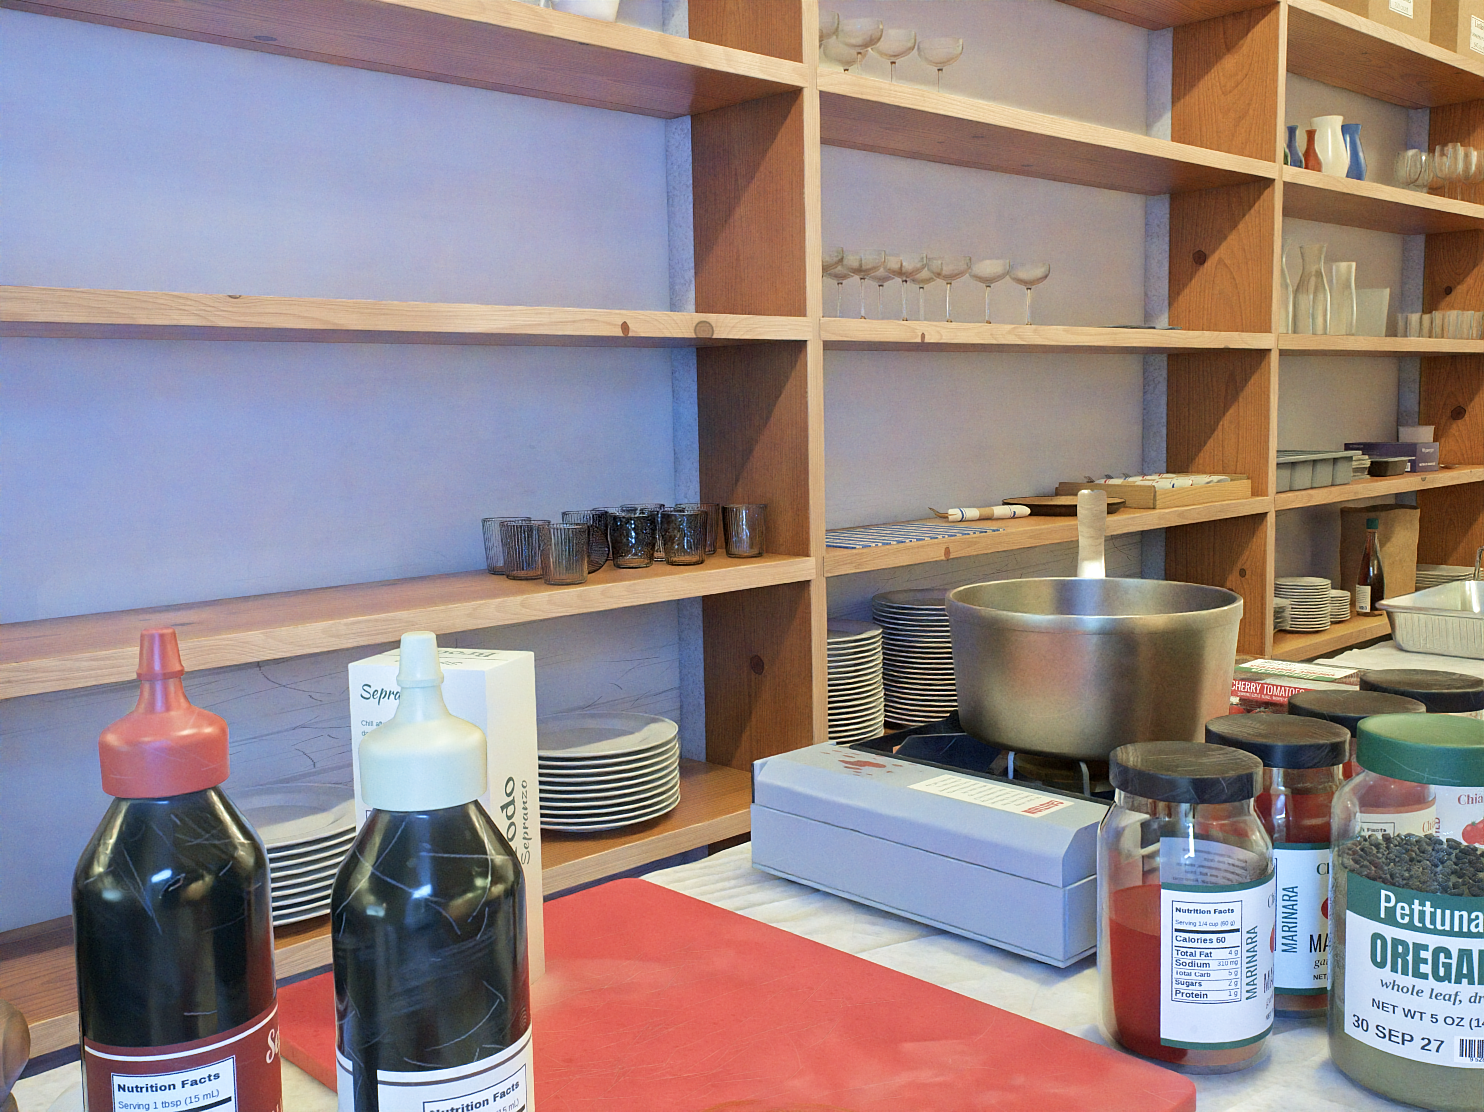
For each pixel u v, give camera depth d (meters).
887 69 3.025
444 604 1.943
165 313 1.646
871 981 0.843
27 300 1.544
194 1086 0.540
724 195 2.508
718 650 2.626
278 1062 0.577
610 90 2.340
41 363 1.895
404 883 0.506
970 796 0.946
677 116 2.562
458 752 0.516
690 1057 0.751
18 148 1.861
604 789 2.231
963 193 3.231
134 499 1.989
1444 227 4.669
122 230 1.957
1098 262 3.630
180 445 2.029
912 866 0.949
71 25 1.897
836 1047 0.759
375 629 1.858
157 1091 0.536
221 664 1.717
